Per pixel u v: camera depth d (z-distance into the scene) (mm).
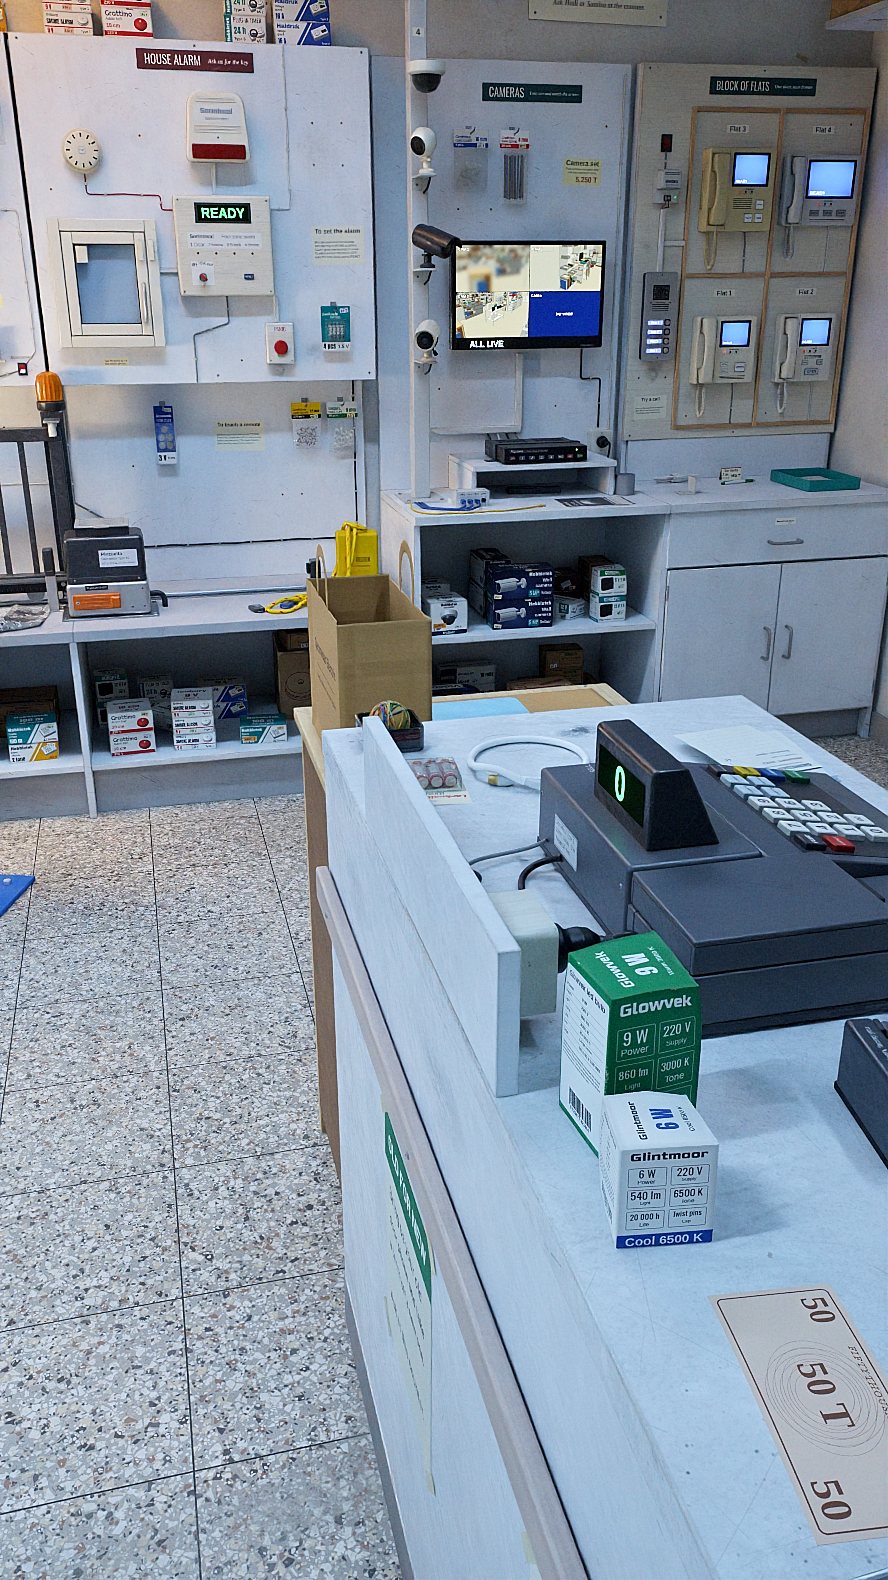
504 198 3713
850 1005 910
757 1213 726
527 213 3743
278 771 3680
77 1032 2549
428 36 3539
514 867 1150
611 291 3885
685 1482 566
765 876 951
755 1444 585
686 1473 571
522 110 3638
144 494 3776
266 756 3654
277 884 3164
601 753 1066
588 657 4322
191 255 3415
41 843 3400
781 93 3751
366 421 3881
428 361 3513
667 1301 664
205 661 4007
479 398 3908
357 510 3945
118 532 3402
